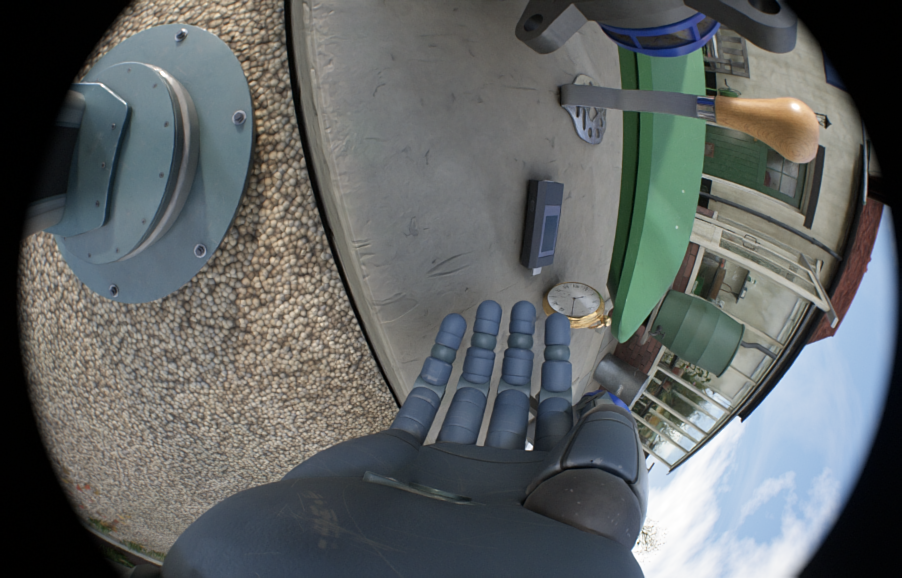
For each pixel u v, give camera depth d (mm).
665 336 1615
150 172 154
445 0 64
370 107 78
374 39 63
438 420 187
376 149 87
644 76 154
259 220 394
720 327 1241
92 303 163
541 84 112
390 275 115
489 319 128
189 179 237
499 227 140
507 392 117
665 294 1653
